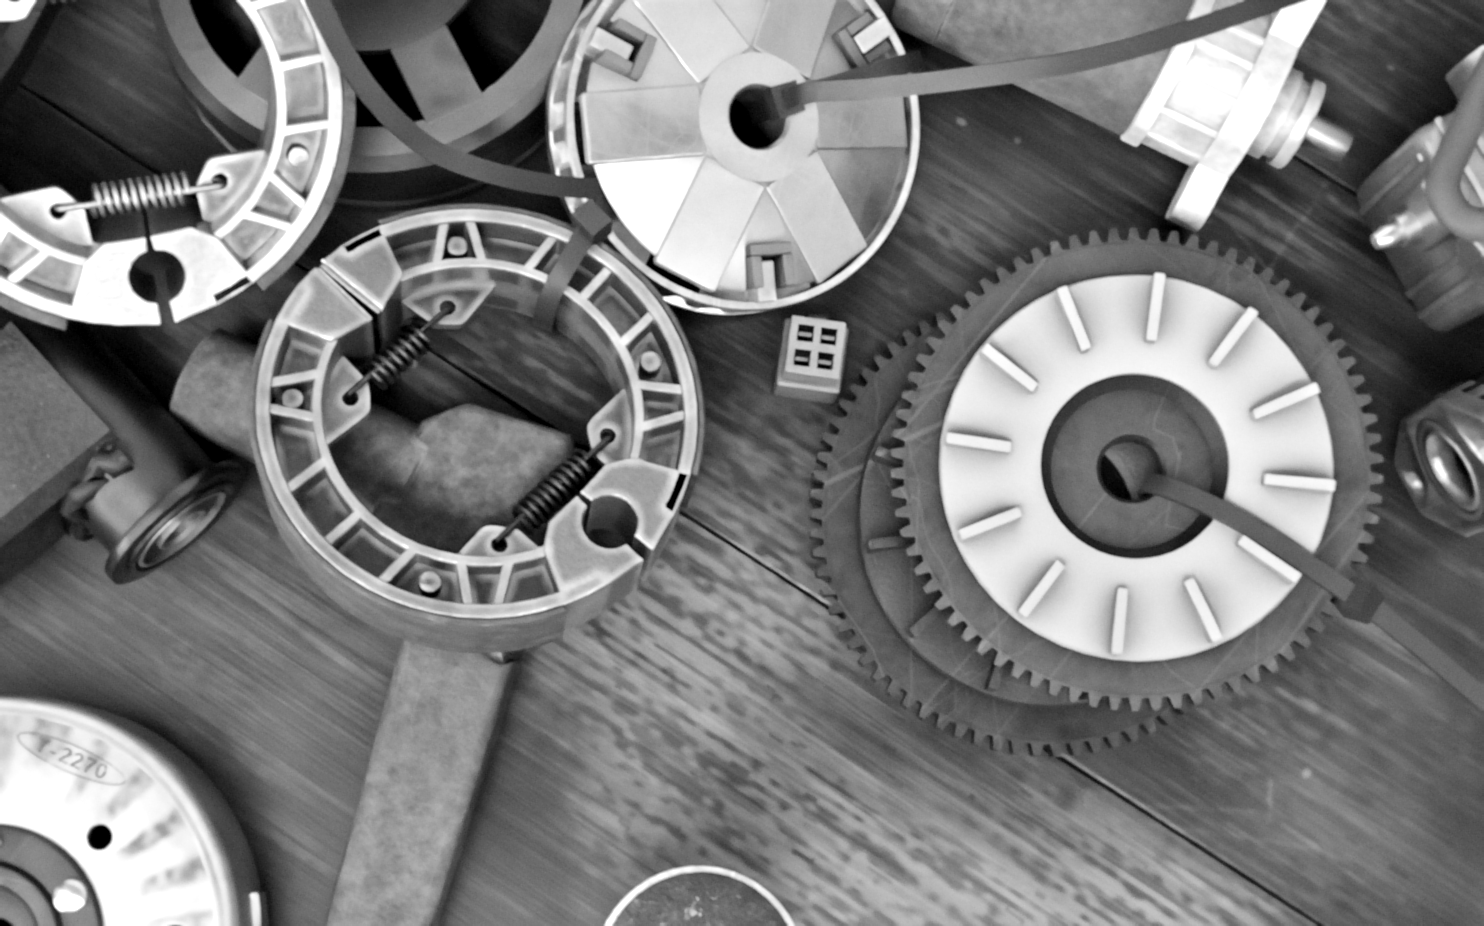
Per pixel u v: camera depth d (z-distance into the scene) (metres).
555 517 0.458
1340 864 0.501
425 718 0.479
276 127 0.464
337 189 0.471
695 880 0.404
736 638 0.506
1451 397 0.473
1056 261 0.491
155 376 0.512
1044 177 0.532
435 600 0.448
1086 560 0.479
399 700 0.480
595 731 0.500
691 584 0.508
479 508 0.485
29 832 0.455
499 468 0.487
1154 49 0.469
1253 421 0.480
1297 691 0.509
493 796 0.496
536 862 0.493
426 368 0.515
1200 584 0.476
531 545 0.467
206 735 0.496
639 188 0.484
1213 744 0.505
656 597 0.507
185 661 0.499
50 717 0.463
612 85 0.482
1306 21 0.495
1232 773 0.504
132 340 0.514
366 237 0.476
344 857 0.474
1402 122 0.538
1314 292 0.529
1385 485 0.520
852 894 0.495
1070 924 0.496
